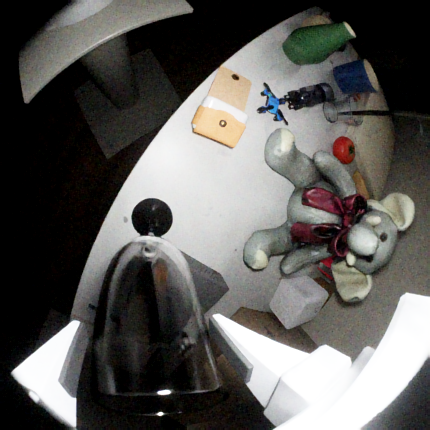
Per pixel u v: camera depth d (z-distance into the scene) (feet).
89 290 0.738
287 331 1.081
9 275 2.115
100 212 2.785
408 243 0.892
